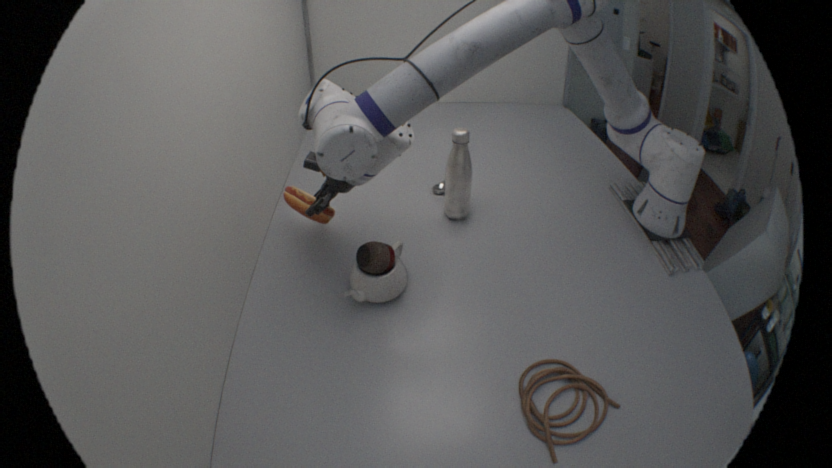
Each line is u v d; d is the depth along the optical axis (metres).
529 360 0.689
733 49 2.376
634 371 0.630
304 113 0.662
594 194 1.128
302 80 1.467
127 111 0.384
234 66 0.769
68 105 0.237
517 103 1.764
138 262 0.428
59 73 0.187
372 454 0.554
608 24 2.039
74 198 0.280
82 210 0.299
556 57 1.596
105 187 0.349
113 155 0.363
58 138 0.230
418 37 1.537
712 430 0.443
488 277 0.871
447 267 0.902
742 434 0.349
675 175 0.798
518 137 1.448
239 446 0.546
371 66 1.621
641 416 0.544
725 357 0.584
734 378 0.523
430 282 0.867
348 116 0.573
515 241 0.965
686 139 0.787
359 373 0.686
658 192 0.871
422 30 1.515
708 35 2.174
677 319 0.712
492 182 1.186
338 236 1.004
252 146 0.926
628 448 0.497
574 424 0.565
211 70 0.650
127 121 0.388
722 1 1.423
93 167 0.318
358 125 0.554
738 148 3.565
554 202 1.096
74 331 0.256
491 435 0.572
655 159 0.854
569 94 2.446
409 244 0.970
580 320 0.753
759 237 1.042
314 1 1.383
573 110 2.533
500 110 1.680
